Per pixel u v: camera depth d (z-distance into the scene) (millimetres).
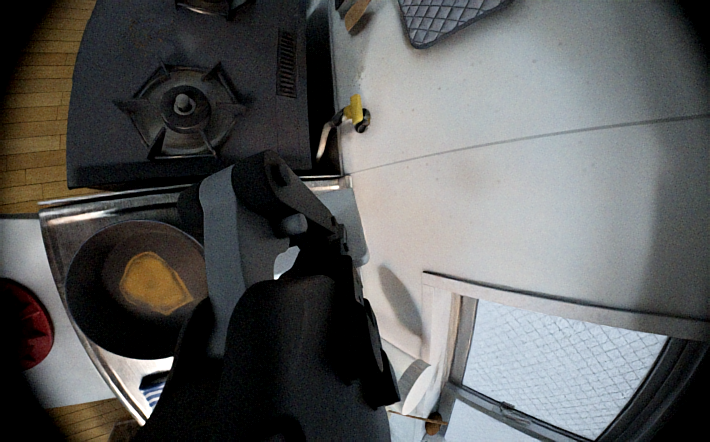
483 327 296
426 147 231
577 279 110
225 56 234
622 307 75
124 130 141
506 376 249
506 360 253
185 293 179
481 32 140
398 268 302
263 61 287
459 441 300
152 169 177
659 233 55
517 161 149
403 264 293
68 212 79
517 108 138
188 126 196
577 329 163
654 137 52
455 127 195
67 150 85
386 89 264
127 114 135
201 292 196
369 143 314
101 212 109
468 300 316
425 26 163
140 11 112
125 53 118
